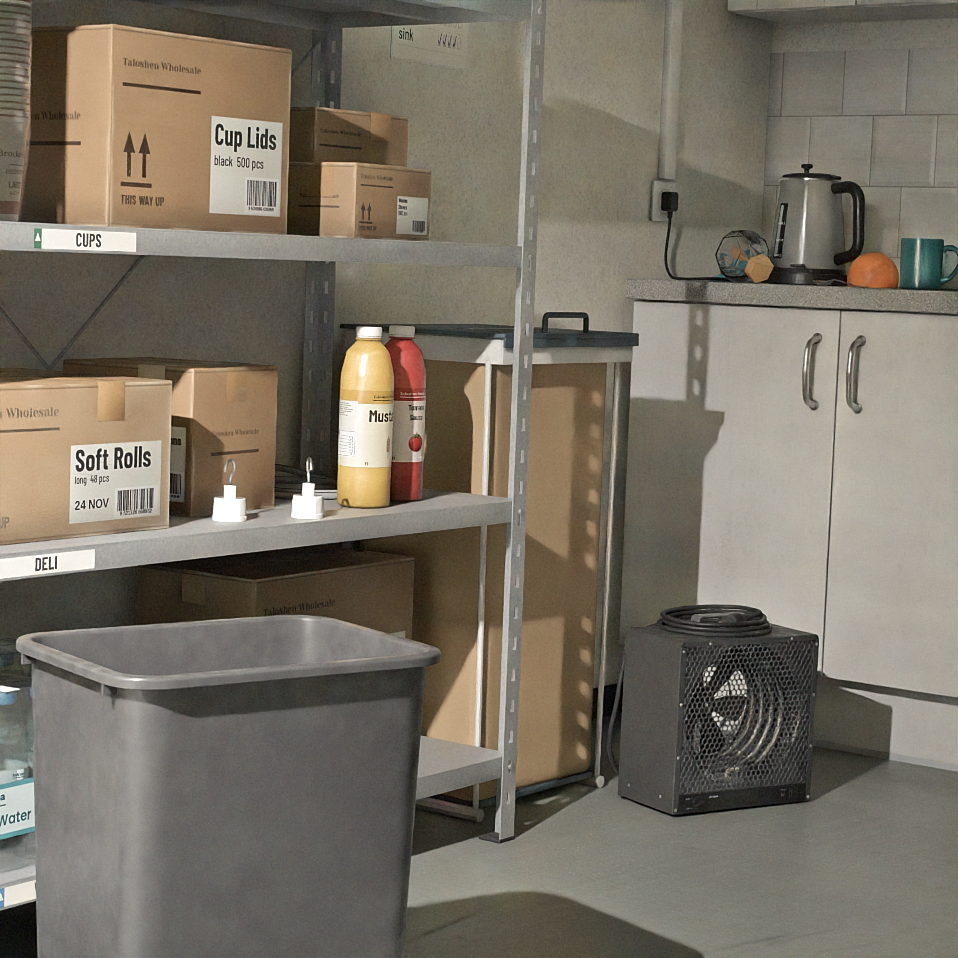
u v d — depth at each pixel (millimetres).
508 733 3645
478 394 3744
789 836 3768
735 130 4931
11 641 3224
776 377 4427
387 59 3988
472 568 3771
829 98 4933
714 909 3323
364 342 3405
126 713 2291
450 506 3487
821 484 4380
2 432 2830
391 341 3519
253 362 3784
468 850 3601
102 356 3512
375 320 4024
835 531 4368
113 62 2956
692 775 3882
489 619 3777
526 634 3866
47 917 2468
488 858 3558
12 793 2862
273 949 2409
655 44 4654
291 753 2386
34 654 2417
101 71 2966
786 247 4559
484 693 3786
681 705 3841
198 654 2613
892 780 4216
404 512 3388
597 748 4061
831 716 4469
